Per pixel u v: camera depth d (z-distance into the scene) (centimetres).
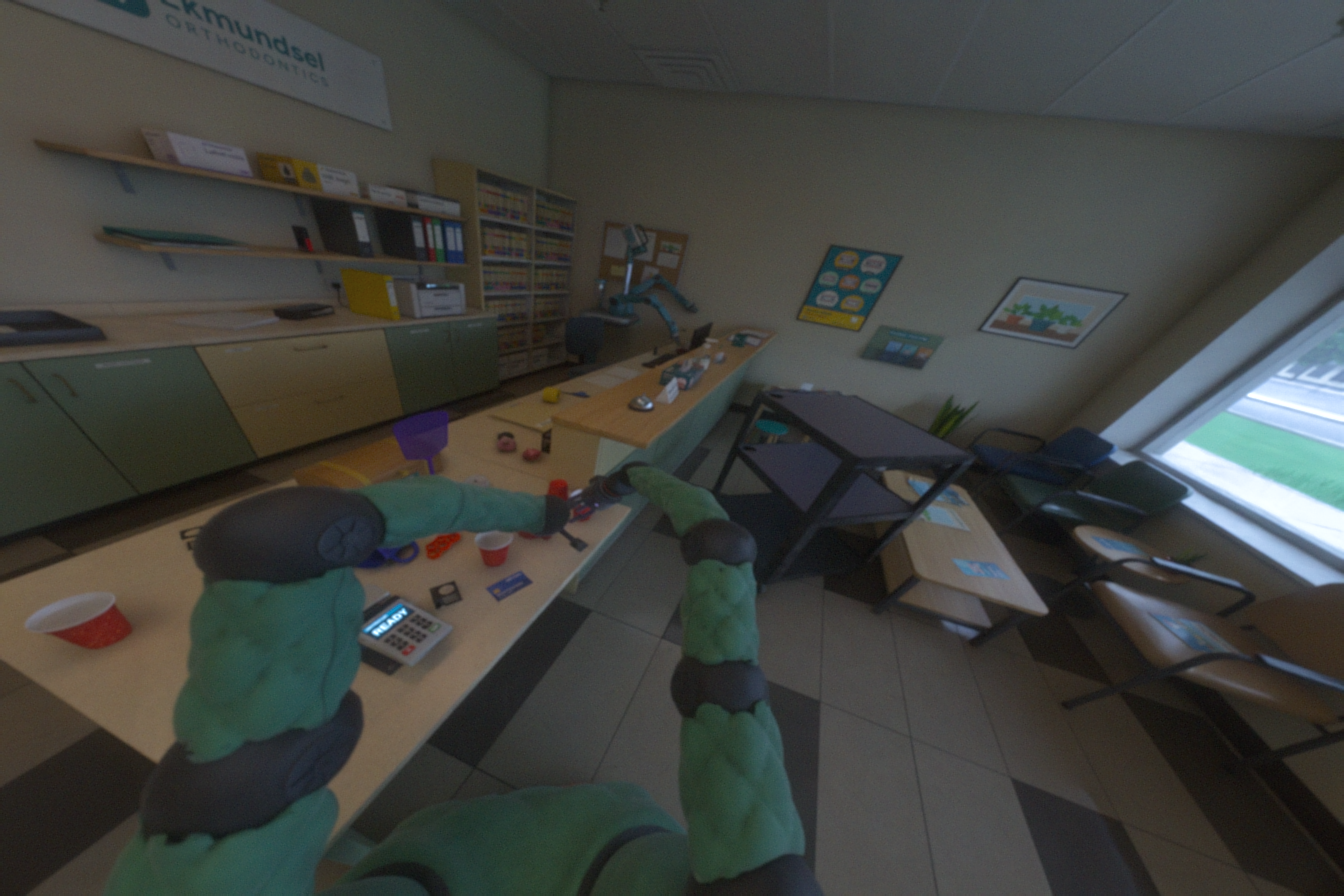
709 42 214.2
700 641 42.3
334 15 182.1
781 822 32.2
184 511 168.1
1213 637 141.6
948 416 313.7
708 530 49.6
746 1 176.4
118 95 142.6
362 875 37.8
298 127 188.1
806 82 238.9
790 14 179.9
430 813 44.7
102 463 149.0
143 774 93.6
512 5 212.2
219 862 21.8
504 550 89.0
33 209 137.9
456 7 223.1
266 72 170.2
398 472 106.6
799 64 220.3
